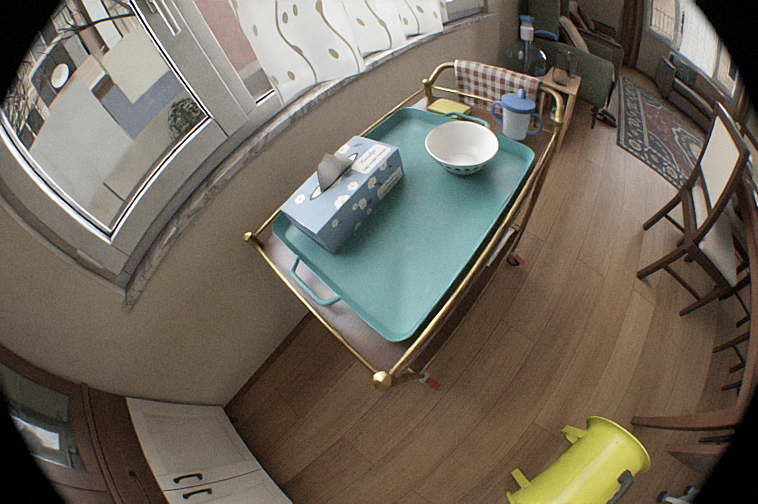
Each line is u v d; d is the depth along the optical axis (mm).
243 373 961
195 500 331
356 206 423
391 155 428
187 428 605
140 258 450
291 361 1078
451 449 736
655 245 799
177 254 516
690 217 432
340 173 435
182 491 326
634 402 532
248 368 973
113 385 414
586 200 1064
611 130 1238
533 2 816
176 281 543
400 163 461
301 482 763
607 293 823
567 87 908
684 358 462
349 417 895
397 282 389
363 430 855
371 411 891
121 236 371
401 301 372
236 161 505
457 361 910
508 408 757
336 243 430
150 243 461
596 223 989
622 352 674
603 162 1137
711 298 338
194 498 336
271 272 822
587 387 677
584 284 884
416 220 435
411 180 484
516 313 932
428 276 381
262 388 1037
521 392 773
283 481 772
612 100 1402
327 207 402
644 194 944
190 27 266
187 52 293
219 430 747
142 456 316
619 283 817
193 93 378
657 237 810
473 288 795
